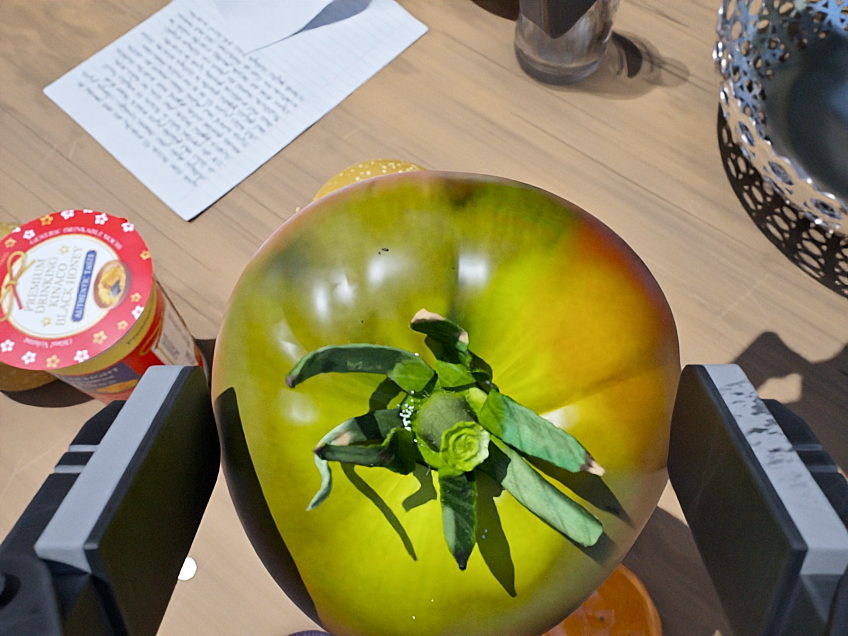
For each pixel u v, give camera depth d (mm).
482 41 475
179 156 438
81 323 272
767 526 80
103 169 435
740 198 422
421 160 436
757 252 407
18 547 80
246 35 478
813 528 76
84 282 279
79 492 82
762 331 386
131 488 83
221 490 354
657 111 449
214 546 343
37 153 441
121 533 81
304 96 456
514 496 103
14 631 66
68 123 450
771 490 81
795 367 378
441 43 475
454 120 448
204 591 335
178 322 330
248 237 414
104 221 290
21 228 289
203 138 444
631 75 462
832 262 403
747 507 85
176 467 97
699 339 385
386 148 440
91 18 487
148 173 433
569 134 443
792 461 85
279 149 439
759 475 83
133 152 440
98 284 278
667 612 329
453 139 442
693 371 103
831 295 395
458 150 439
